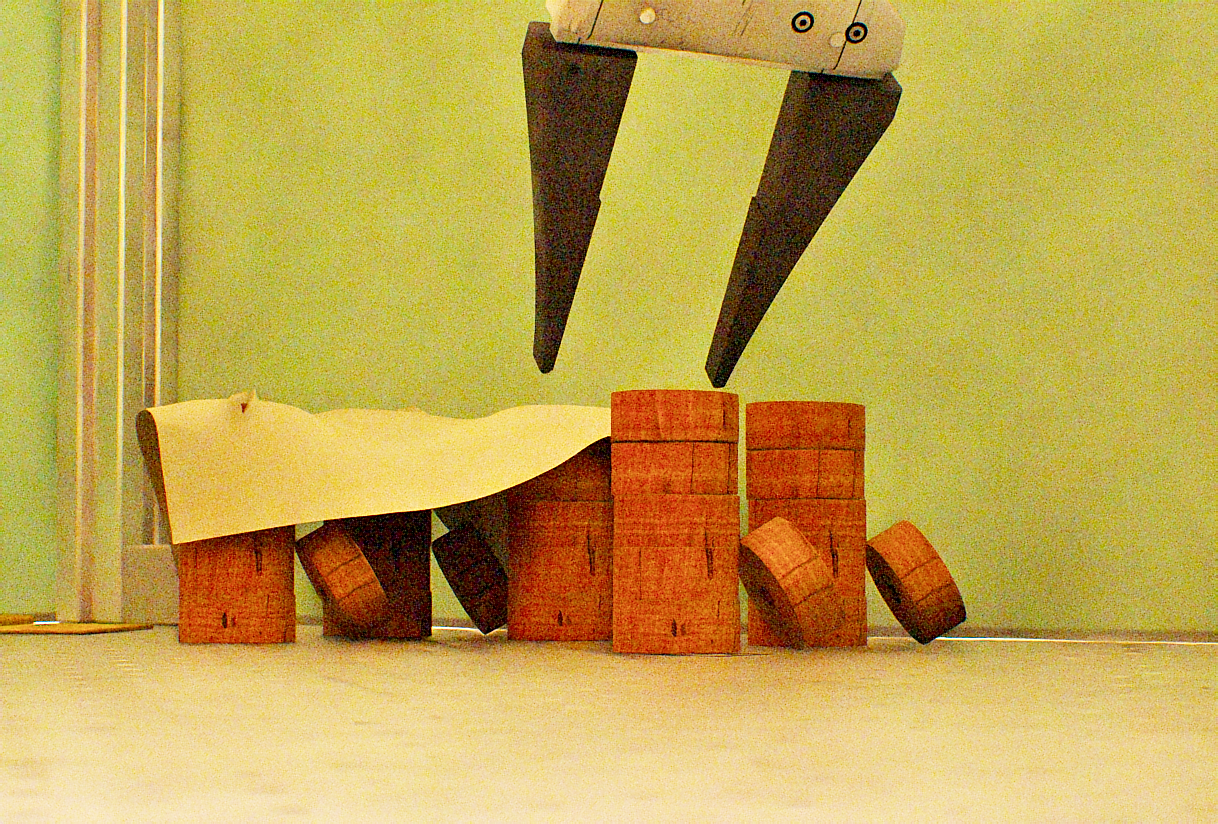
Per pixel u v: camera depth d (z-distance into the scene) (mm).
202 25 1490
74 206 1474
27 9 1477
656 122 1353
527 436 1208
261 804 456
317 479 1174
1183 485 1212
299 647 1141
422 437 1236
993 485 1260
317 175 1450
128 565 1450
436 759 552
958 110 1272
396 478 1182
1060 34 1243
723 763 543
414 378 1421
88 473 1471
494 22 1398
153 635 1282
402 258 1427
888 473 1279
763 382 1315
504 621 1283
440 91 1416
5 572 1459
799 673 921
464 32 1408
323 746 586
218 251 1482
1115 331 1226
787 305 1307
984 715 696
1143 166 1224
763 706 734
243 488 1172
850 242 1291
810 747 586
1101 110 1232
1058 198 1242
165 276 1480
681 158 1346
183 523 1167
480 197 1399
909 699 767
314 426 1187
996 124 1264
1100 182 1231
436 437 1228
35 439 1477
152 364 1477
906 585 1157
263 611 1180
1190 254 1213
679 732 632
